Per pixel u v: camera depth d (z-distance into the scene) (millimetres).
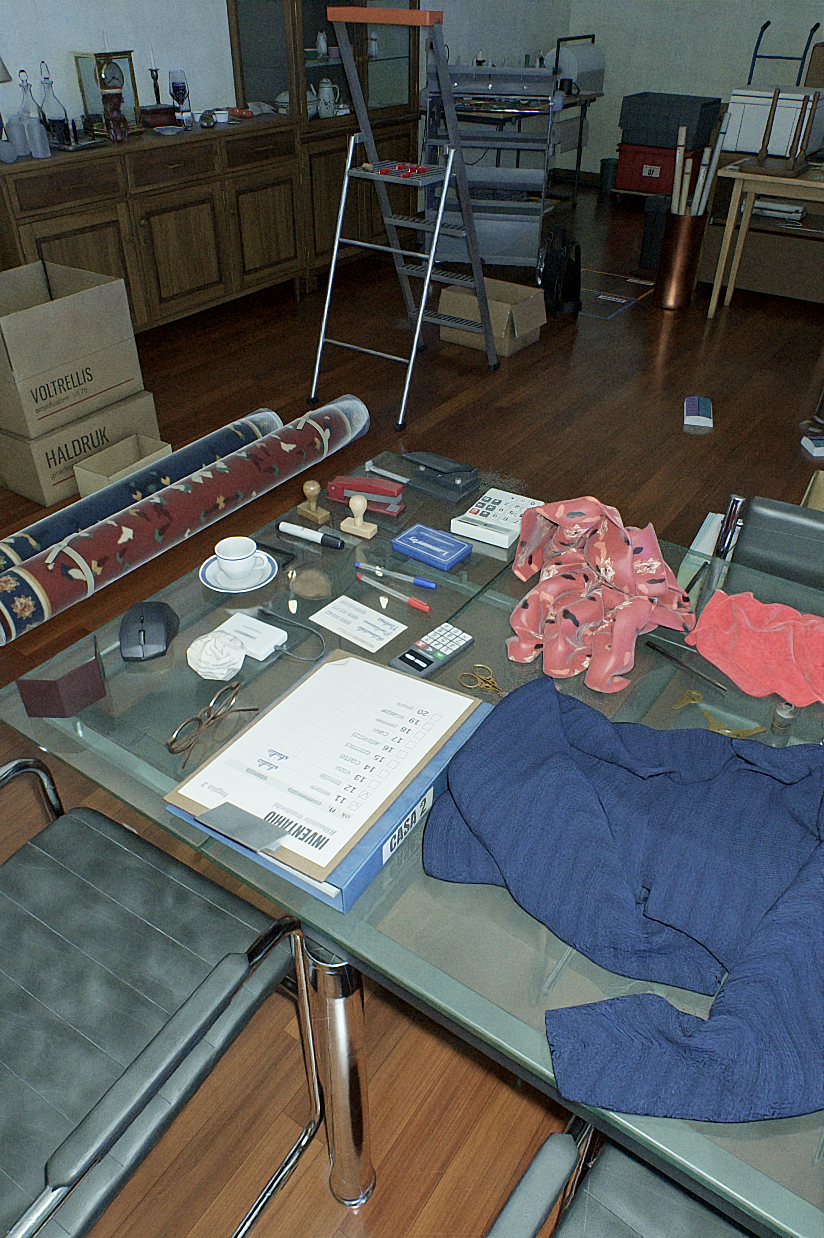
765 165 4180
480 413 3664
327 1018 1005
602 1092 729
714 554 1442
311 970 962
